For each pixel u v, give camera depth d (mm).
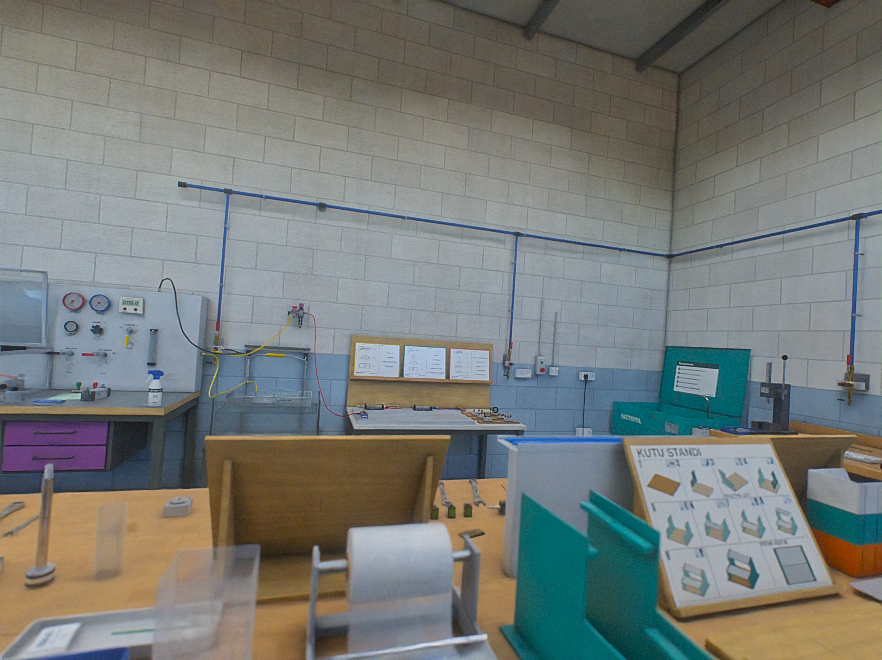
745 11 3384
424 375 3360
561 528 613
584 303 3871
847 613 788
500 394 3633
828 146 2896
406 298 3400
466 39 3547
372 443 789
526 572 690
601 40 3803
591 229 3893
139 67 2875
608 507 704
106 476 2820
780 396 2824
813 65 3022
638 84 4043
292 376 3153
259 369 3088
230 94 3035
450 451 3504
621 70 3988
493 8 3520
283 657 617
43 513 747
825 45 2956
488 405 3559
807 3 3089
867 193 2670
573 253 3839
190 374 2802
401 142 3389
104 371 2666
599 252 3917
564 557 602
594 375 3848
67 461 2178
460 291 3530
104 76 2818
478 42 3577
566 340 3817
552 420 3776
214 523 797
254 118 3080
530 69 3716
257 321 3085
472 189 3561
